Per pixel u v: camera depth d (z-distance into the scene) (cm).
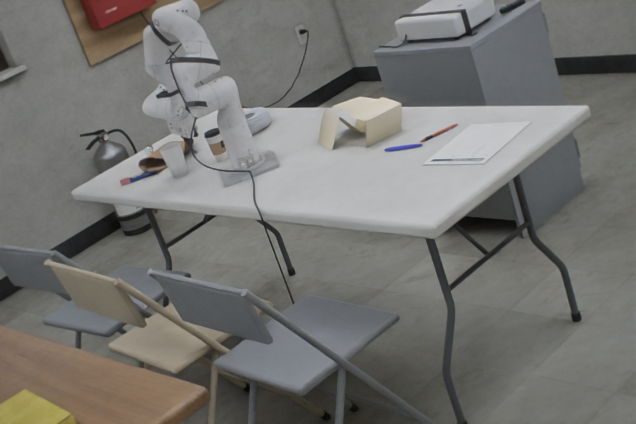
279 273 475.5
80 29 570.7
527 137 319.7
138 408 245.7
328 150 365.7
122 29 587.4
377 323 307.3
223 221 555.2
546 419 321.2
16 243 556.2
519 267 411.2
